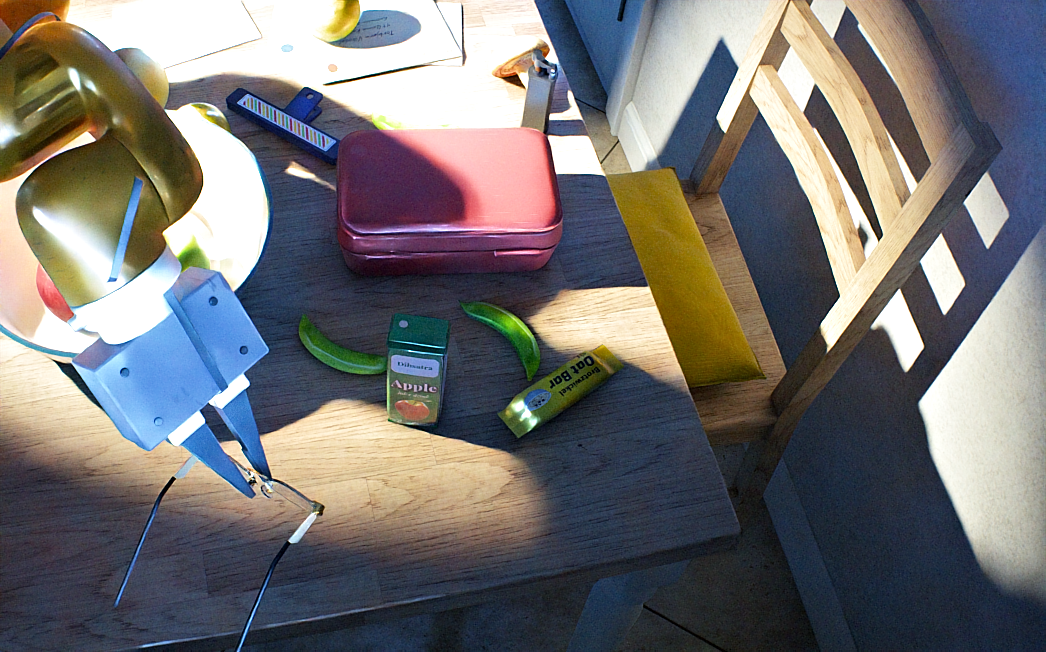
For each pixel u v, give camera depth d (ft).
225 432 3.060
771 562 5.711
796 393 4.289
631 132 7.057
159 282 2.216
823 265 4.979
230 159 3.331
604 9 7.317
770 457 4.776
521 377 3.257
